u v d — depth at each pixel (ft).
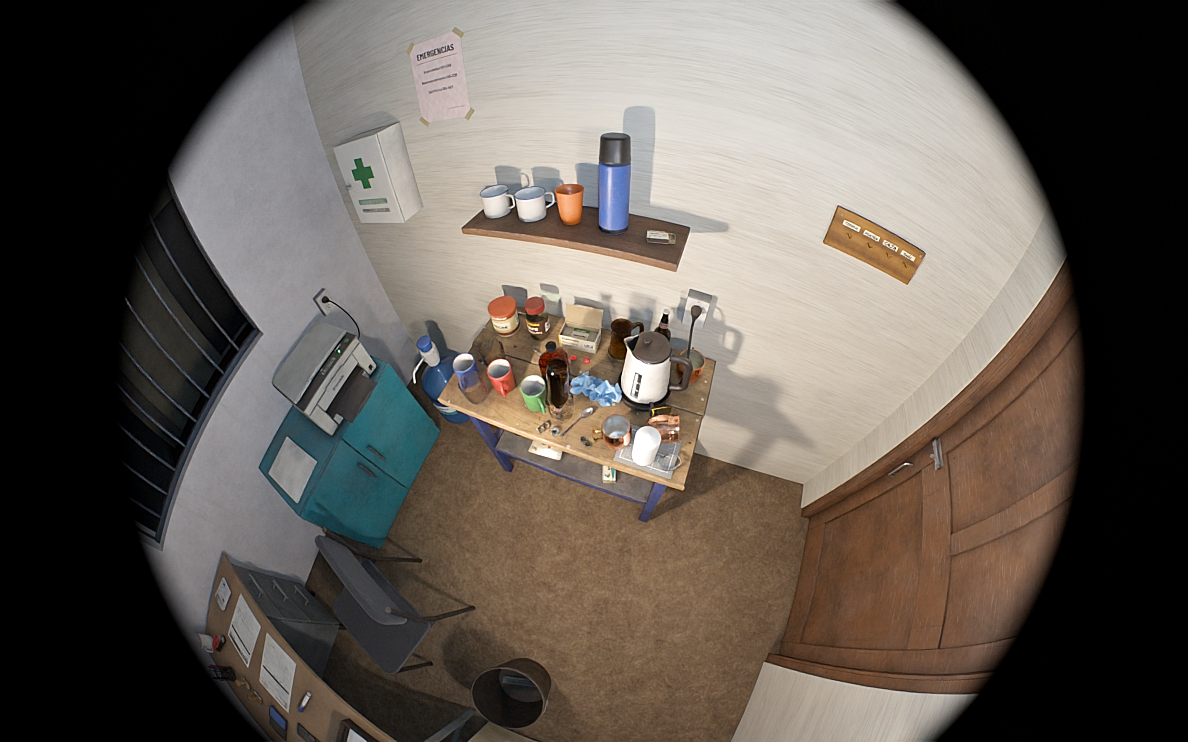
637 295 3.792
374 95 2.256
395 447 4.982
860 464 3.986
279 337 3.534
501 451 5.117
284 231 3.014
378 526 4.795
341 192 3.677
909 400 3.126
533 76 2.015
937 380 2.592
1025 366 1.264
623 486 4.797
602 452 3.469
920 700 0.967
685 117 2.028
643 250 2.619
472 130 2.591
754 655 4.134
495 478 5.974
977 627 0.961
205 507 2.277
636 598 4.855
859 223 2.037
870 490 3.741
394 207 3.222
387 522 5.035
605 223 2.663
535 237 2.762
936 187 1.398
